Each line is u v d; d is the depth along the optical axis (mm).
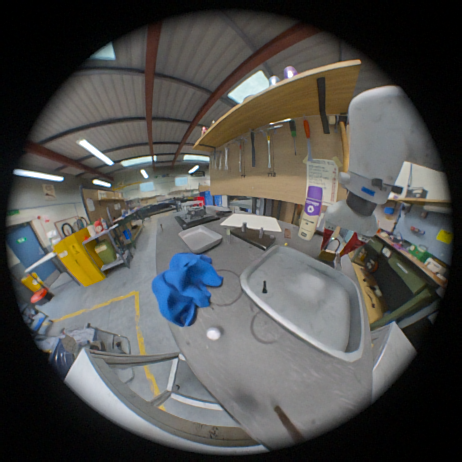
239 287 138
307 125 113
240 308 102
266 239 262
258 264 164
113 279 607
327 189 206
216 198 4941
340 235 1834
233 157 520
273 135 265
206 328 72
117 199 1341
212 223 433
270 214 534
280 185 379
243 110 175
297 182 306
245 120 250
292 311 78
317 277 117
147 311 487
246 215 553
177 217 534
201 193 4658
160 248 238
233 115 215
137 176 3527
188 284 104
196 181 7044
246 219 478
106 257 623
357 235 63
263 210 565
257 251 230
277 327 65
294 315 71
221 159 611
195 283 121
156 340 256
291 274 143
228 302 112
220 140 485
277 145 285
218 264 192
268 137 272
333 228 104
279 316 65
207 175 7494
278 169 349
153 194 4970
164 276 85
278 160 325
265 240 257
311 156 187
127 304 429
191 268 112
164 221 513
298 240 265
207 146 560
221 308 102
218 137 438
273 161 347
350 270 90
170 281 83
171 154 3258
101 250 539
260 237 268
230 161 555
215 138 449
